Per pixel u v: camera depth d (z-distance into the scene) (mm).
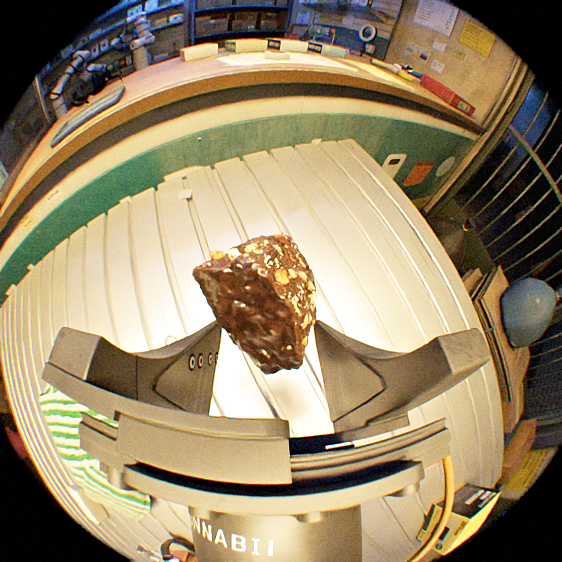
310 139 449
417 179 855
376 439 195
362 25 645
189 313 232
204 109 280
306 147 368
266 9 961
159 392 55
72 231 305
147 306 228
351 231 299
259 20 1067
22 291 183
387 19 441
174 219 277
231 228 280
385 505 154
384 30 561
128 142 251
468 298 285
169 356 68
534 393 713
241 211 292
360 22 621
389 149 581
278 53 263
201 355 100
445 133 557
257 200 302
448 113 427
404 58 677
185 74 223
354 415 79
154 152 301
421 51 522
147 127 250
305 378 220
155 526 88
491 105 410
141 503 94
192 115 279
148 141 277
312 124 406
